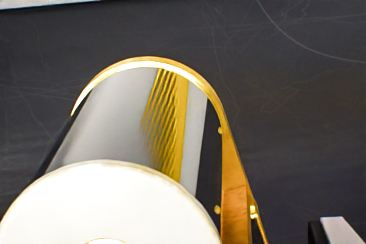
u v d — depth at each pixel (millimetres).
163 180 104
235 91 348
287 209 322
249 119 341
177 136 123
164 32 360
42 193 106
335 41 366
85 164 105
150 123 123
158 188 105
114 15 362
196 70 351
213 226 106
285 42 363
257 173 329
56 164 111
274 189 326
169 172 109
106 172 105
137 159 109
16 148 325
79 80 343
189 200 105
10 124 330
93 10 363
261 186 326
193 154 121
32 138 328
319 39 366
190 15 366
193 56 355
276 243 314
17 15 357
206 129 138
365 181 331
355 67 360
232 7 370
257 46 361
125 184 105
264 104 346
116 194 105
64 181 105
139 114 126
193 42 359
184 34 360
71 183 105
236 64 355
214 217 112
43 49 350
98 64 348
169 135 122
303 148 336
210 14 367
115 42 355
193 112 139
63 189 105
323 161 334
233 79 351
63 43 352
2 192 315
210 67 353
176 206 105
